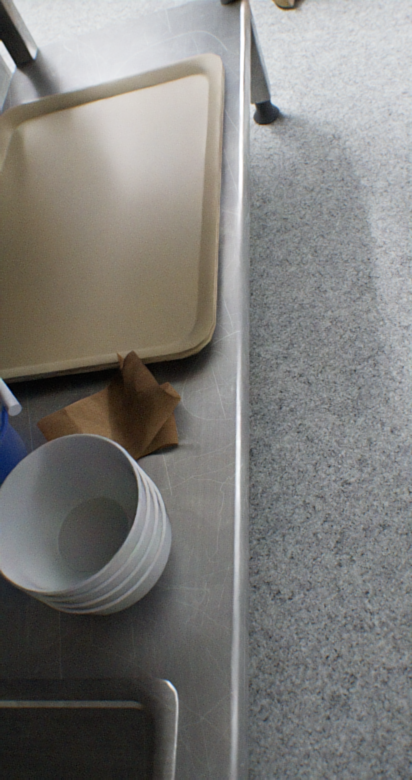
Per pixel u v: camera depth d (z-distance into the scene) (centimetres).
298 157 122.5
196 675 57.0
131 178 93.3
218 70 97.9
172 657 58.3
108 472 61.1
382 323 98.4
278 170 122.2
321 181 117.5
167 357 73.6
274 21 147.7
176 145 94.1
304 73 134.8
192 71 101.8
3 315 86.6
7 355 82.5
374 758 70.6
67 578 57.5
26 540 59.7
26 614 64.6
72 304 83.8
